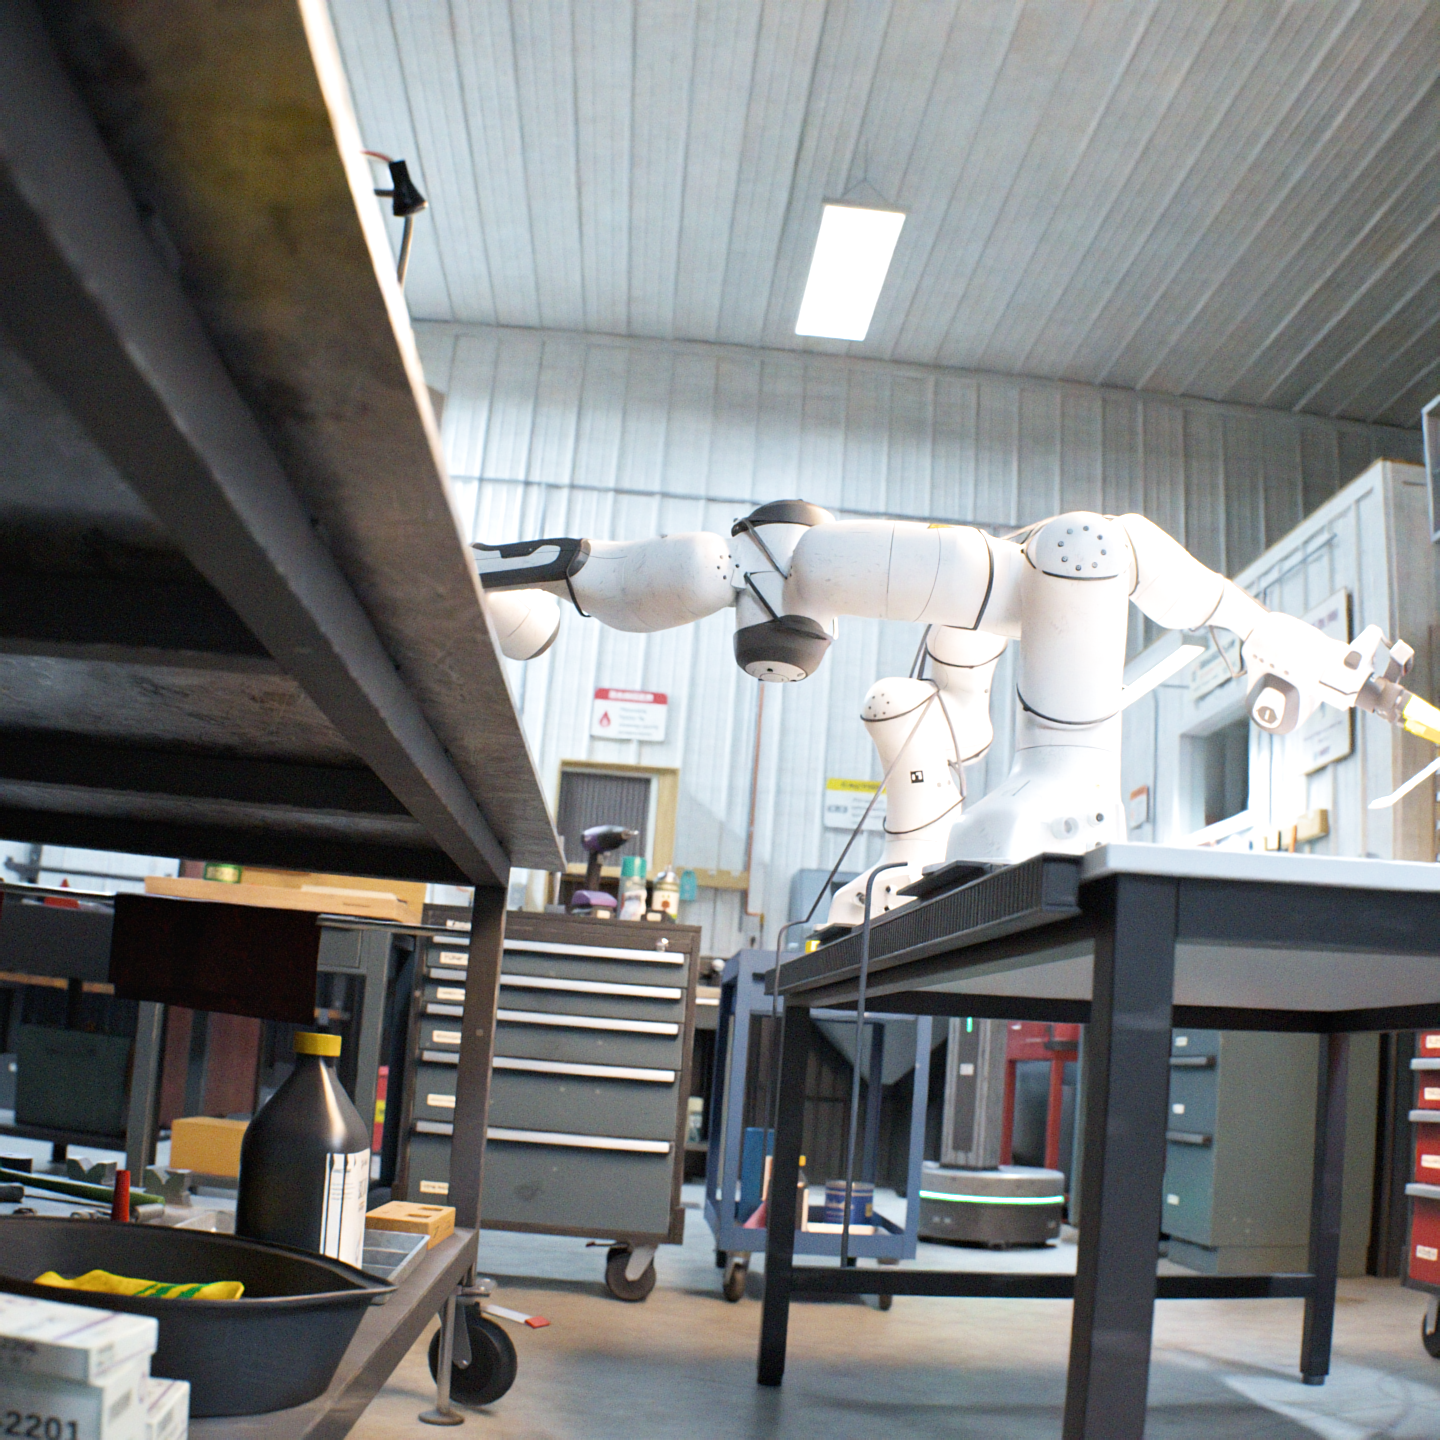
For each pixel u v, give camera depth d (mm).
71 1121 4292
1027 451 8211
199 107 479
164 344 593
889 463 8131
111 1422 747
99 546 971
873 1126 4314
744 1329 3214
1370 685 2155
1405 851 4633
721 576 1758
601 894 3779
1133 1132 1029
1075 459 8224
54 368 574
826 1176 7332
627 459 8028
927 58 5612
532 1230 3441
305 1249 1316
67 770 1728
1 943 4273
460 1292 2224
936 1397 2609
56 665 1330
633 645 7820
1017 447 8191
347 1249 1406
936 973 1601
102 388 593
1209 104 5702
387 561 970
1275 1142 4434
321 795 1746
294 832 2383
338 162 513
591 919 3604
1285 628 2208
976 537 1686
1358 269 6806
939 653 2371
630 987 3550
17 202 447
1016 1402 2586
